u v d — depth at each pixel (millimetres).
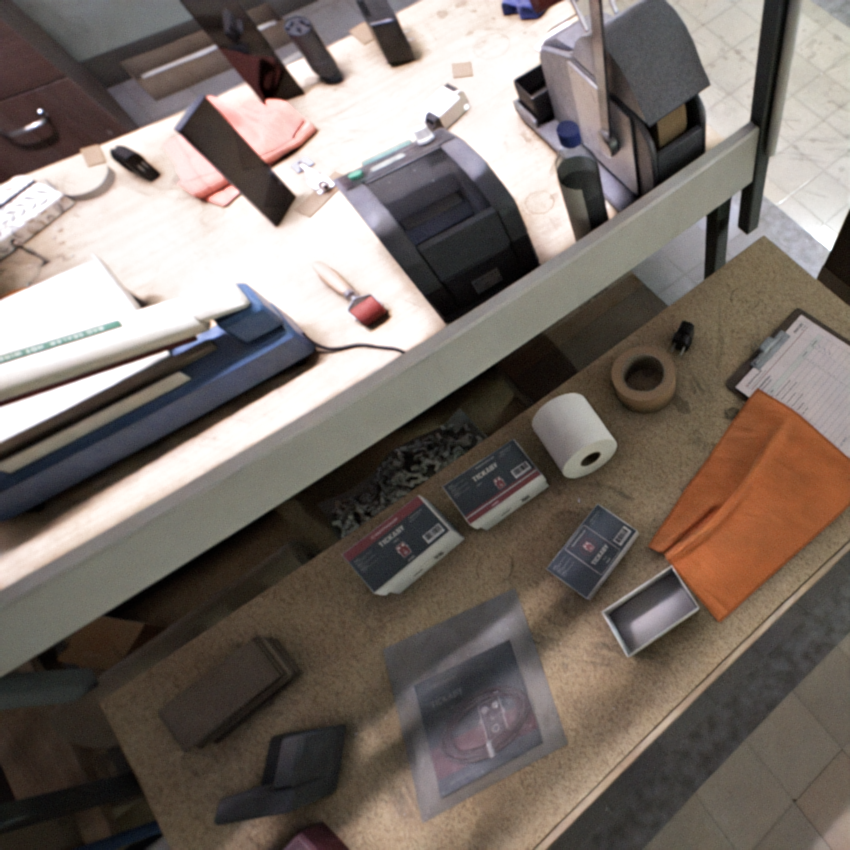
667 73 764
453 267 780
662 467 865
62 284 804
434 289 789
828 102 2267
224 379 780
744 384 910
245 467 676
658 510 840
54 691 756
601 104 802
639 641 770
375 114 1022
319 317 873
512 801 707
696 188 862
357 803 711
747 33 2408
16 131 1752
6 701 718
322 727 735
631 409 896
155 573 713
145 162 944
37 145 1823
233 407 818
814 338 943
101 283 805
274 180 914
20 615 640
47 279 894
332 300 884
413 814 705
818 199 2098
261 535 1388
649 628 776
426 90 1044
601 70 748
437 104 995
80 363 679
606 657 765
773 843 1368
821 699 1478
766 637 1534
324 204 951
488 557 817
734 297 980
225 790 720
